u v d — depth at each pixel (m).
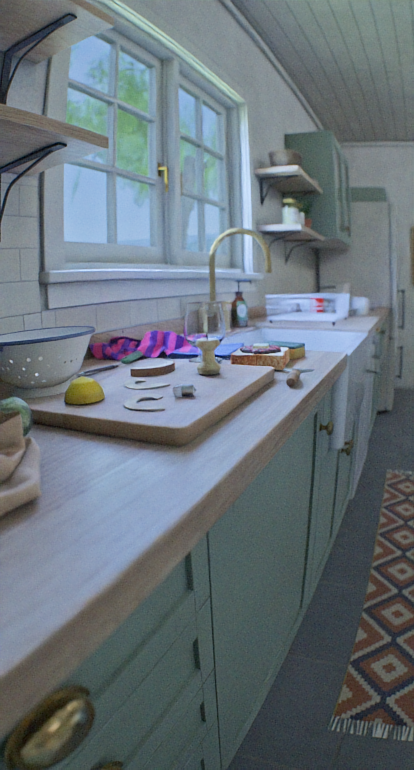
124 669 0.322
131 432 0.477
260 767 0.740
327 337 1.629
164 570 0.295
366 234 3.141
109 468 0.404
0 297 0.795
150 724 0.378
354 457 1.839
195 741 0.484
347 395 1.121
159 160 1.394
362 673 1.016
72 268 1.031
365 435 2.156
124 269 1.123
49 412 0.526
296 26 1.722
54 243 0.904
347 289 3.096
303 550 1.025
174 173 1.414
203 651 0.477
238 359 0.848
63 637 0.197
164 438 0.461
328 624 1.251
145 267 1.326
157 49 1.197
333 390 1.097
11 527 0.292
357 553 1.636
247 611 0.652
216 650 0.519
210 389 0.613
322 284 3.410
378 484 2.233
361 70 2.196
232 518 0.522
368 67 2.135
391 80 2.273
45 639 0.185
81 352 0.710
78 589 0.228
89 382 0.559
